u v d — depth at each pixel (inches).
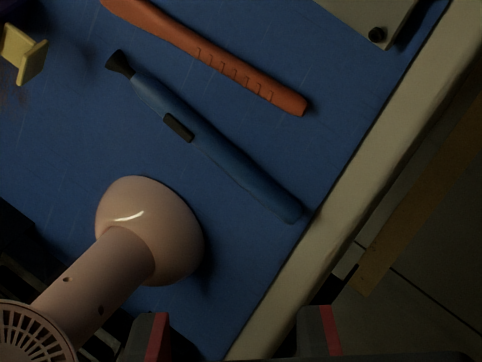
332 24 20.04
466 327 71.23
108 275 23.85
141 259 24.59
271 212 23.71
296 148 22.26
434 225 67.83
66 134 26.02
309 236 23.61
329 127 21.47
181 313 27.55
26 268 27.82
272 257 24.51
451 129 63.08
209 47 21.63
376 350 77.19
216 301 26.50
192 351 28.21
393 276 72.21
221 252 25.37
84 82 24.63
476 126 61.99
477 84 60.44
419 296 71.95
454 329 71.91
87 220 27.49
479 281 68.41
